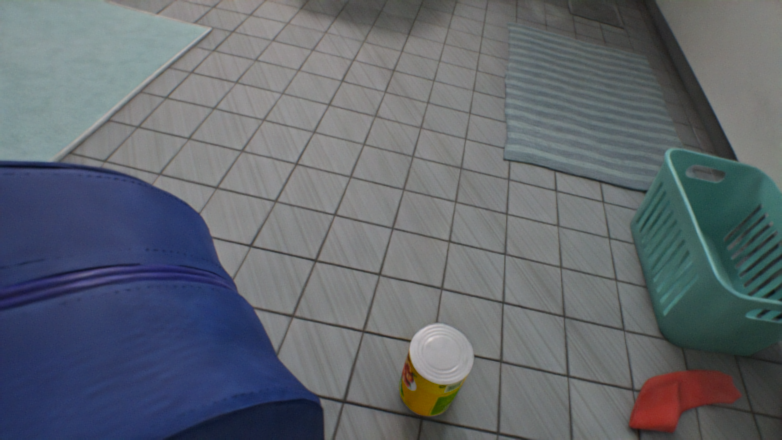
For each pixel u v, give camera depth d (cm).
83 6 101.9
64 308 14.7
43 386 13.0
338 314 64.9
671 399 64.0
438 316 68.2
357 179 84.1
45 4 98.9
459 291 71.7
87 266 16.3
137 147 78.2
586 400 63.8
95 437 12.4
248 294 64.2
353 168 85.7
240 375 16.7
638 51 149.0
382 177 85.4
